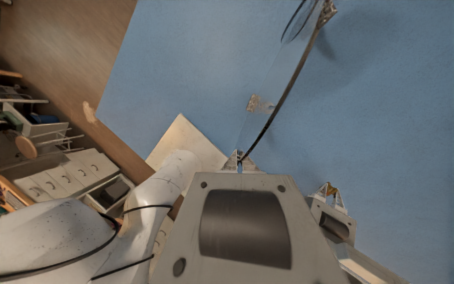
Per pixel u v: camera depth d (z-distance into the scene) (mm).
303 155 375
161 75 398
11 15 1365
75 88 1474
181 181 336
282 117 356
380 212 375
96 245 155
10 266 108
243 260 56
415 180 330
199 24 333
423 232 365
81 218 157
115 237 184
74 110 1586
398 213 365
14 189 983
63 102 1586
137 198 241
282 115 355
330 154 358
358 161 347
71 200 165
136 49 391
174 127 433
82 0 1144
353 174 360
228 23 318
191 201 88
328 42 286
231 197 72
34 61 1489
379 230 393
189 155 427
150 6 346
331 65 298
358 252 177
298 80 321
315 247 59
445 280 394
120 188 1610
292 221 69
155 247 1415
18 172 1392
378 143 324
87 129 1637
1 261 107
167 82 401
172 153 464
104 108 491
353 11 263
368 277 164
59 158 1720
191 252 62
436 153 304
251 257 55
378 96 296
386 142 319
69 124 1685
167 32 356
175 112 427
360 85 297
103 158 1628
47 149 1694
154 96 426
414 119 294
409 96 283
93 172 1448
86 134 1670
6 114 1333
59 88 1530
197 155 447
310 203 300
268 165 410
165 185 286
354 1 258
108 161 1648
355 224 264
